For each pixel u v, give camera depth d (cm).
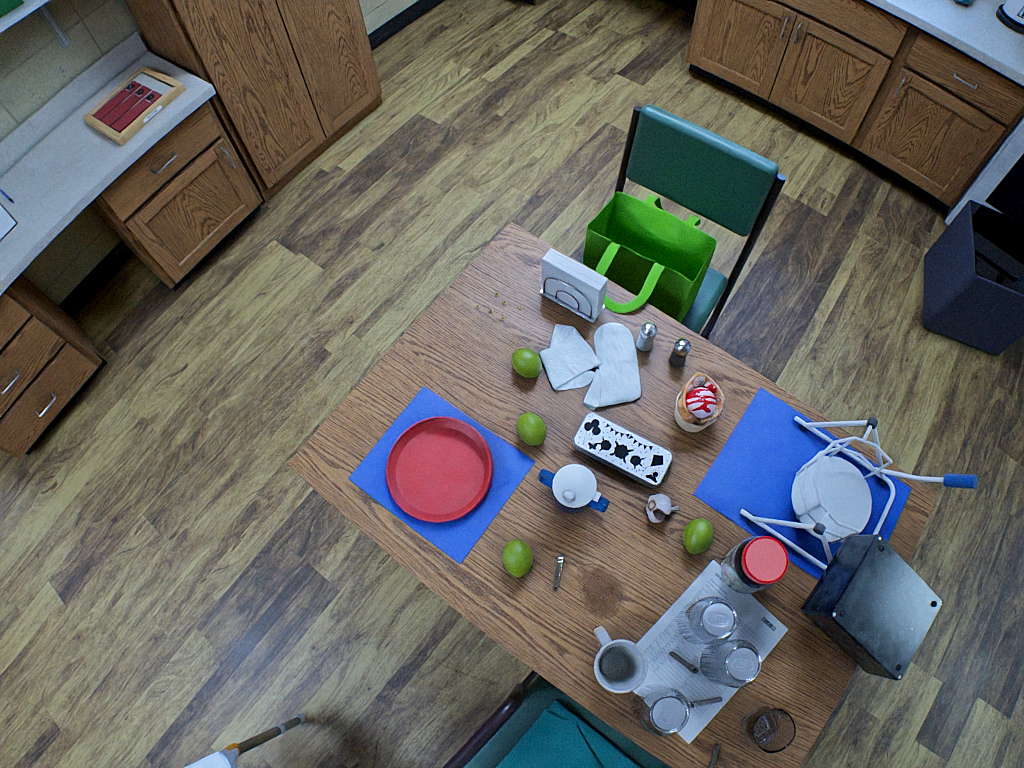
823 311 224.1
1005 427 200.2
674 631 110.9
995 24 179.7
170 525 195.6
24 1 139.5
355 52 241.6
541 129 268.4
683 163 158.9
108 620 180.5
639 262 151.8
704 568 116.0
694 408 120.1
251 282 237.9
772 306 225.6
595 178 254.6
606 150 261.7
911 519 117.4
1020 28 176.2
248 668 175.0
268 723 167.5
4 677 169.9
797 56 230.8
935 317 210.4
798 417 126.8
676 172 162.4
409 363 137.2
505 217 246.8
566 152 261.7
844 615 95.3
